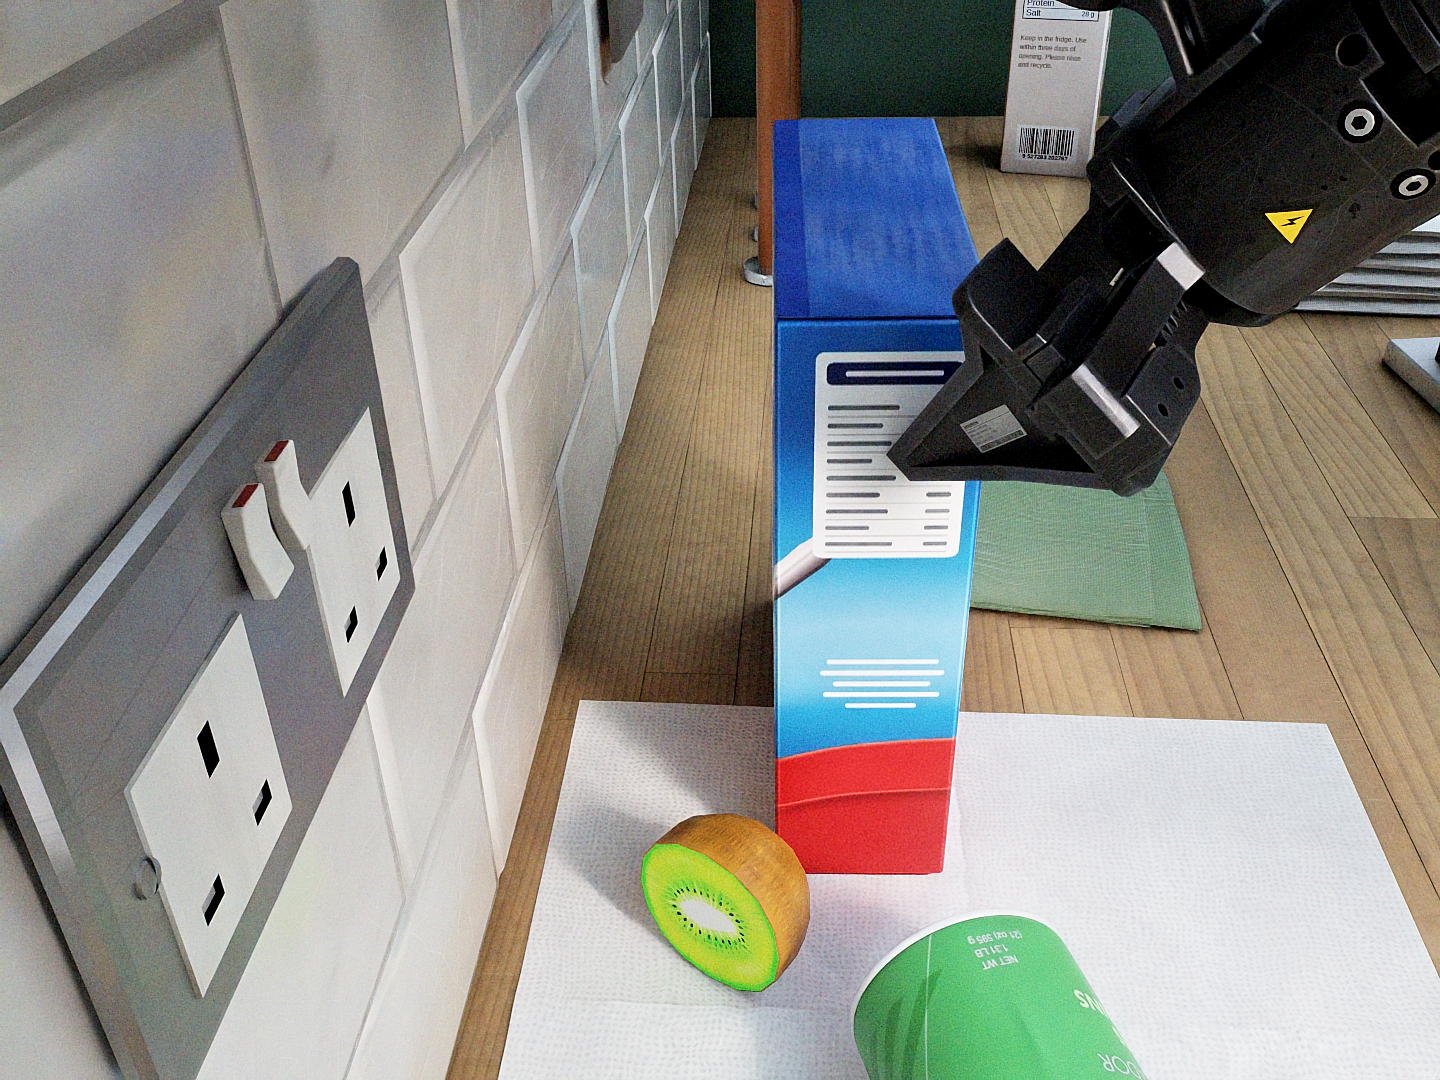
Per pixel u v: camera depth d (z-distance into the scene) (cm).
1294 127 27.9
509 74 45.9
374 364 29.6
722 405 77.1
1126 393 28.6
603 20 64.5
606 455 68.6
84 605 18.4
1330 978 43.2
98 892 18.7
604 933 45.5
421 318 36.6
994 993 35.0
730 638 58.9
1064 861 47.6
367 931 33.1
